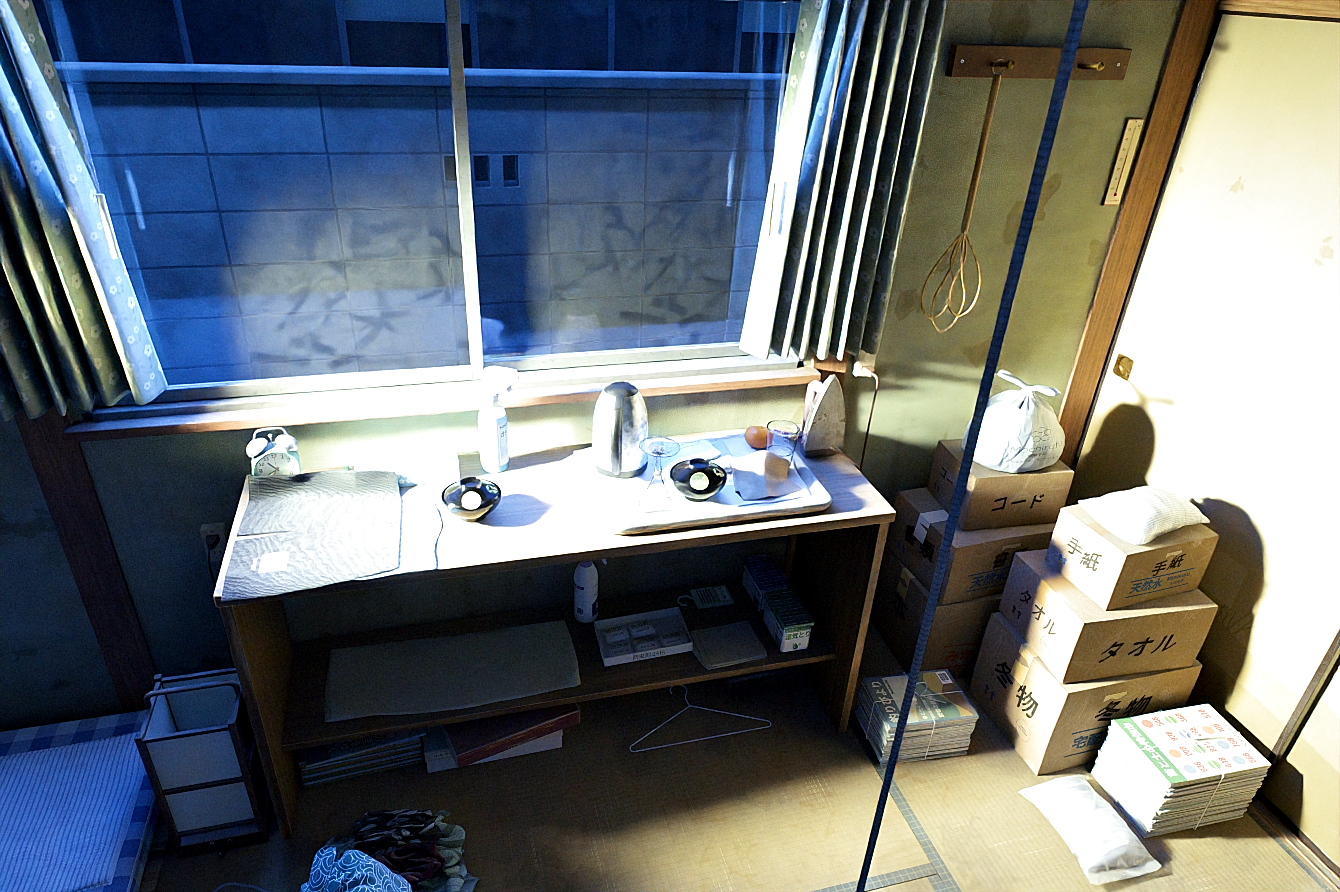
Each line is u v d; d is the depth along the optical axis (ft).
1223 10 6.863
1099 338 8.224
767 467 6.524
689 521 6.171
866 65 6.065
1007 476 7.561
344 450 6.790
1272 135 6.572
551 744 7.456
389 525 6.080
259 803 6.579
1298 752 6.944
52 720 7.283
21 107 5.004
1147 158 7.385
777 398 7.632
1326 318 6.309
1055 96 0.473
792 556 8.550
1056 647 7.049
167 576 6.916
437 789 7.077
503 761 7.352
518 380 6.912
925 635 0.662
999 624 7.727
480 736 7.051
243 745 6.280
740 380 7.251
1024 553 7.533
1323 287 6.309
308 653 7.365
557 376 7.010
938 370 7.952
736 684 8.008
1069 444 8.806
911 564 8.237
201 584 7.031
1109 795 7.305
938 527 7.819
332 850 5.002
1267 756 7.118
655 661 7.457
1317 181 6.278
